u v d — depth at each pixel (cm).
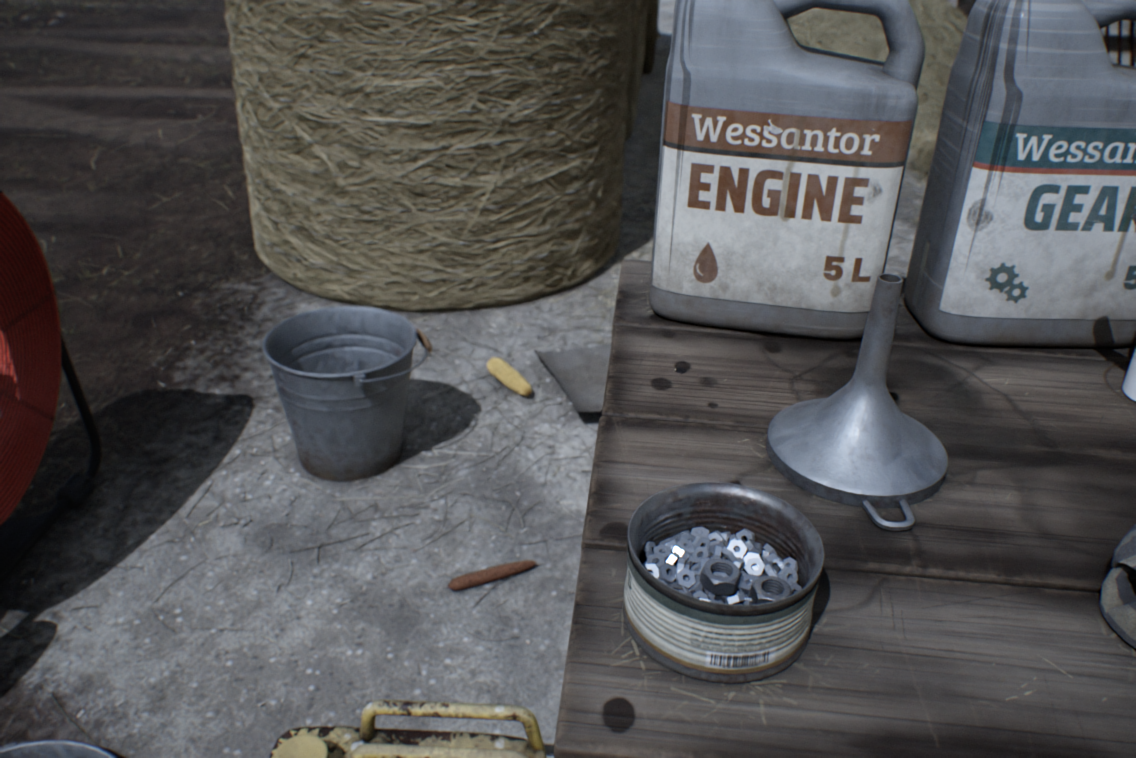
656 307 85.4
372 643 168.4
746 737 46.8
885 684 49.9
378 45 244.0
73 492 194.4
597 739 46.4
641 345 81.7
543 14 250.5
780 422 68.7
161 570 183.0
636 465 66.3
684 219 80.3
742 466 66.5
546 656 167.0
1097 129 73.5
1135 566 53.3
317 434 201.4
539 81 257.9
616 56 279.6
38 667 161.6
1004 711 48.6
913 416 72.7
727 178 77.7
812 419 66.9
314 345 217.4
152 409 231.2
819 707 48.5
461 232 269.4
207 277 297.2
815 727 47.4
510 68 252.8
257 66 263.4
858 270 79.4
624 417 72.1
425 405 236.9
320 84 252.8
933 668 51.0
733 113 75.2
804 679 50.1
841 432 64.6
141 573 182.1
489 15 244.0
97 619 171.5
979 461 67.9
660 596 48.7
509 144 262.0
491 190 266.3
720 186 78.2
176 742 149.4
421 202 264.4
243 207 350.5
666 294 84.1
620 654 51.2
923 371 78.8
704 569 52.2
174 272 299.7
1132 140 74.0
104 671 161.2
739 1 72.8
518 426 230.0
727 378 77.2
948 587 56.5
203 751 148.1
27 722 151.7
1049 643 52.8
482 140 258.8
